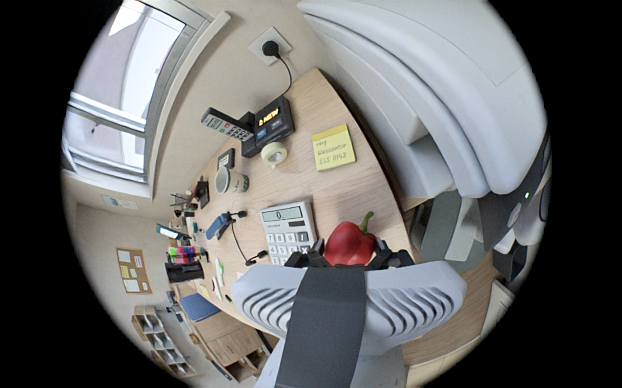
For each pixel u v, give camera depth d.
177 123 0.342
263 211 0.293
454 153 0.058
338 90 0.476
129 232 0.629
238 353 0.504
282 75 0.362
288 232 0.263
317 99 0.315
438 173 0.130
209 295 0.450
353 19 0.074
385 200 0.205
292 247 0.248
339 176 0.254
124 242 0.498
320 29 0.169
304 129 0.316
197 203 0.589
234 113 0.427
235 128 0.314
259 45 0.248
